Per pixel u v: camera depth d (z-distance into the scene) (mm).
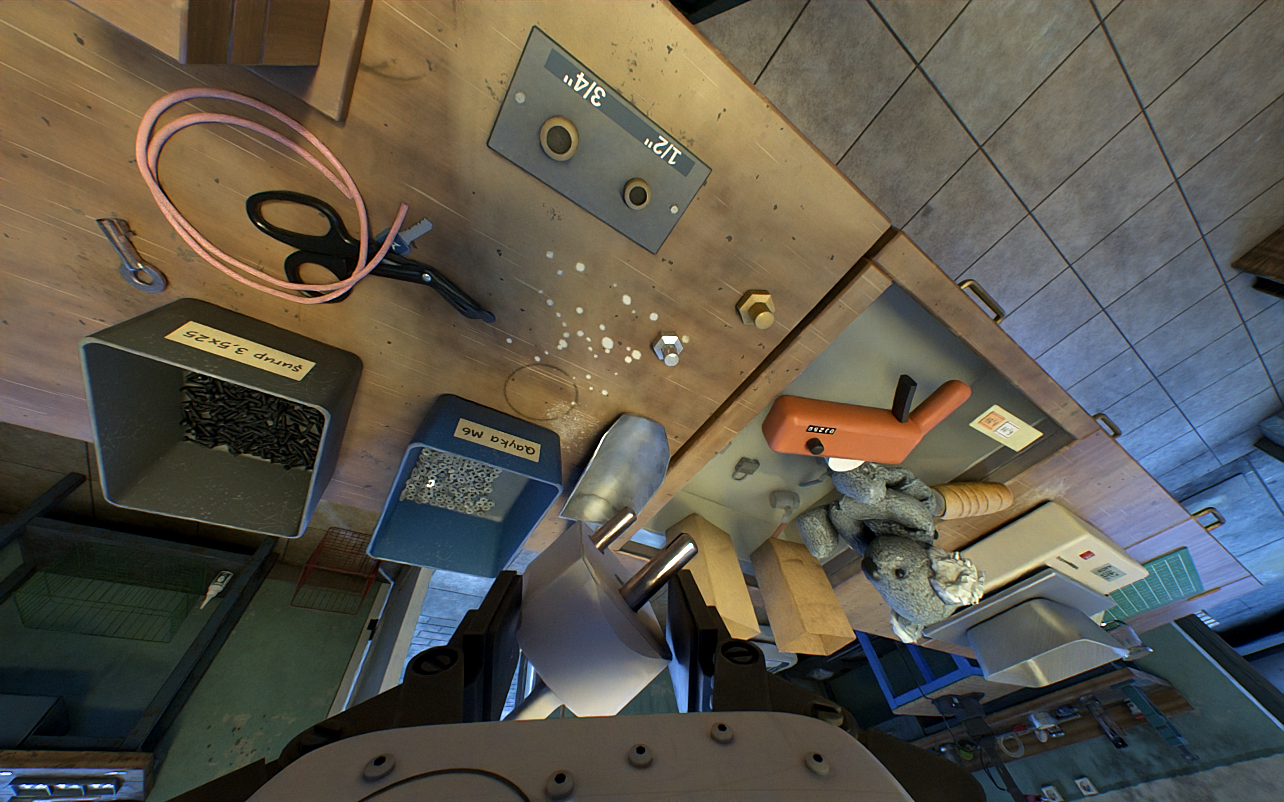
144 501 384
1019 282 1513
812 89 1080
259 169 302
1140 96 1175
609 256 369
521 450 428
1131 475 687
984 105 1146
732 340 438
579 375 444
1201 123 1239
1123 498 731
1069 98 1158
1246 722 1926
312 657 1884
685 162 318
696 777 60
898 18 1010
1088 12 1043
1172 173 1326
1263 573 3634
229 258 332
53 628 1540
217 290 350
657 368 449
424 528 511
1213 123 1242
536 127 294
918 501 560
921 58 1064
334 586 2108
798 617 586
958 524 724
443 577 2284
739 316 421
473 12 263
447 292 363
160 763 1470
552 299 388
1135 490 719
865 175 1226
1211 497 2659
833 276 404
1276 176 1368
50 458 1526
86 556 1550
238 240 329
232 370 316
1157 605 1088
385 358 406
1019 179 1282
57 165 288
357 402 434
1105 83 1145
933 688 2011
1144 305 1642
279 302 362
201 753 1534
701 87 300
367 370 412
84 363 290
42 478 1578
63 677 1480
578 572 123
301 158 300
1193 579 1001
